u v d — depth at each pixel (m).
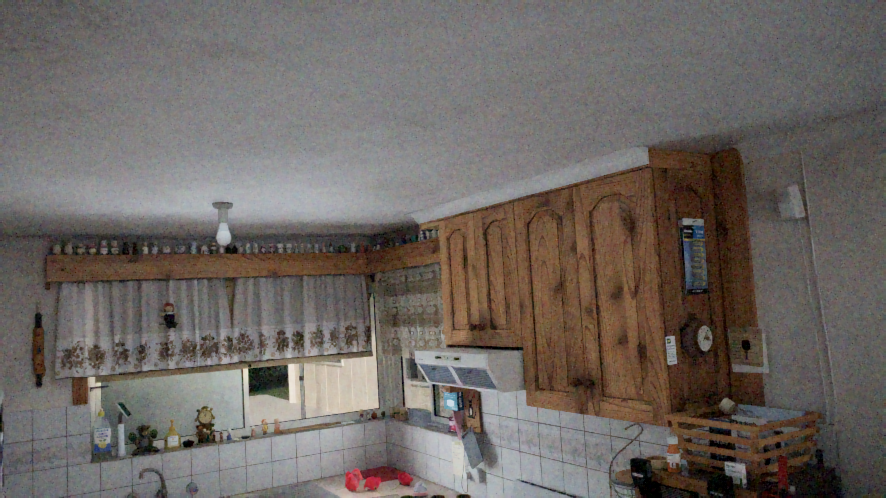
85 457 3.640
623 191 2.326
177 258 3.832
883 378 1.939
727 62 1.444
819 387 2.095
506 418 3.434
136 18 1.077
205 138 1.821
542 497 3.103
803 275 2.134
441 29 1.187
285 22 1.123
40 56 1.207
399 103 1.605
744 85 1.615
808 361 2.123
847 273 2.021
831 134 2.045
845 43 1.369
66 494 3.579
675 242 2.276
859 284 1.992
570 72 1.452
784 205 2.123
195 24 1.111
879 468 1.951
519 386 2.782
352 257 4.387
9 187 2.310
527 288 2.769
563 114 1.782
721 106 1.790
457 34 1.213
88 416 3.665
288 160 2.138
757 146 2.238
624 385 2.330
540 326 2.703
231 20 1.104
